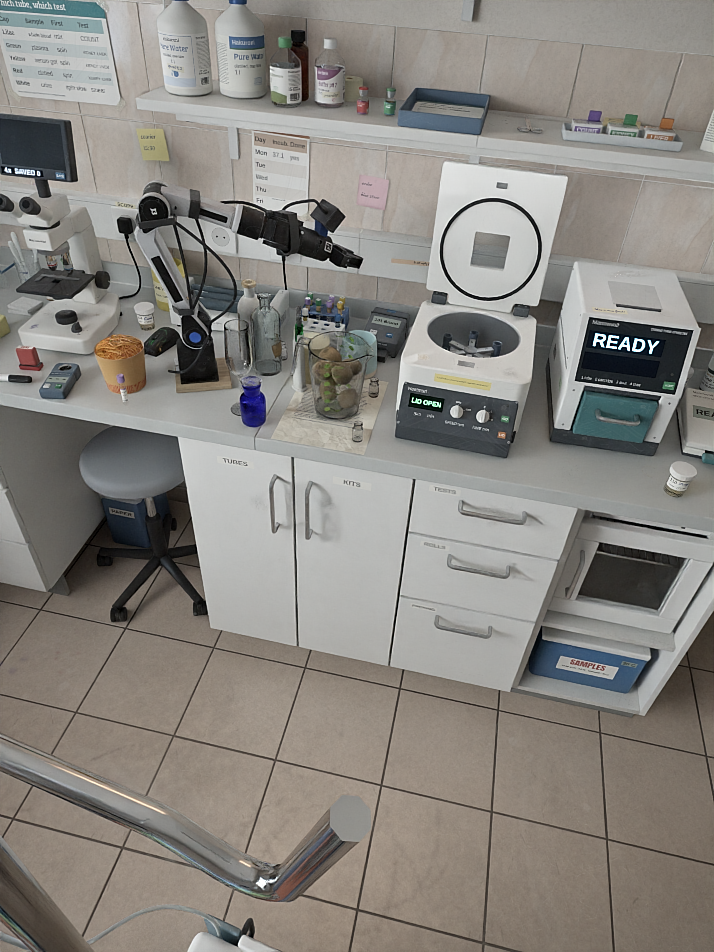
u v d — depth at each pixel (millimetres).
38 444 1895
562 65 1399
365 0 1405
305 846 110
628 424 1356
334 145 1599
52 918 288
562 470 1414
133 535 2334
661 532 1513
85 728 1858
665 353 1322
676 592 1601
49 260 1573
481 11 1375
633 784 1819
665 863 1671
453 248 1525
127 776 1764
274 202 1717
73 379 1548
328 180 1656
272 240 1376
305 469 1500
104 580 2255
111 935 1496
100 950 1474
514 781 1808
